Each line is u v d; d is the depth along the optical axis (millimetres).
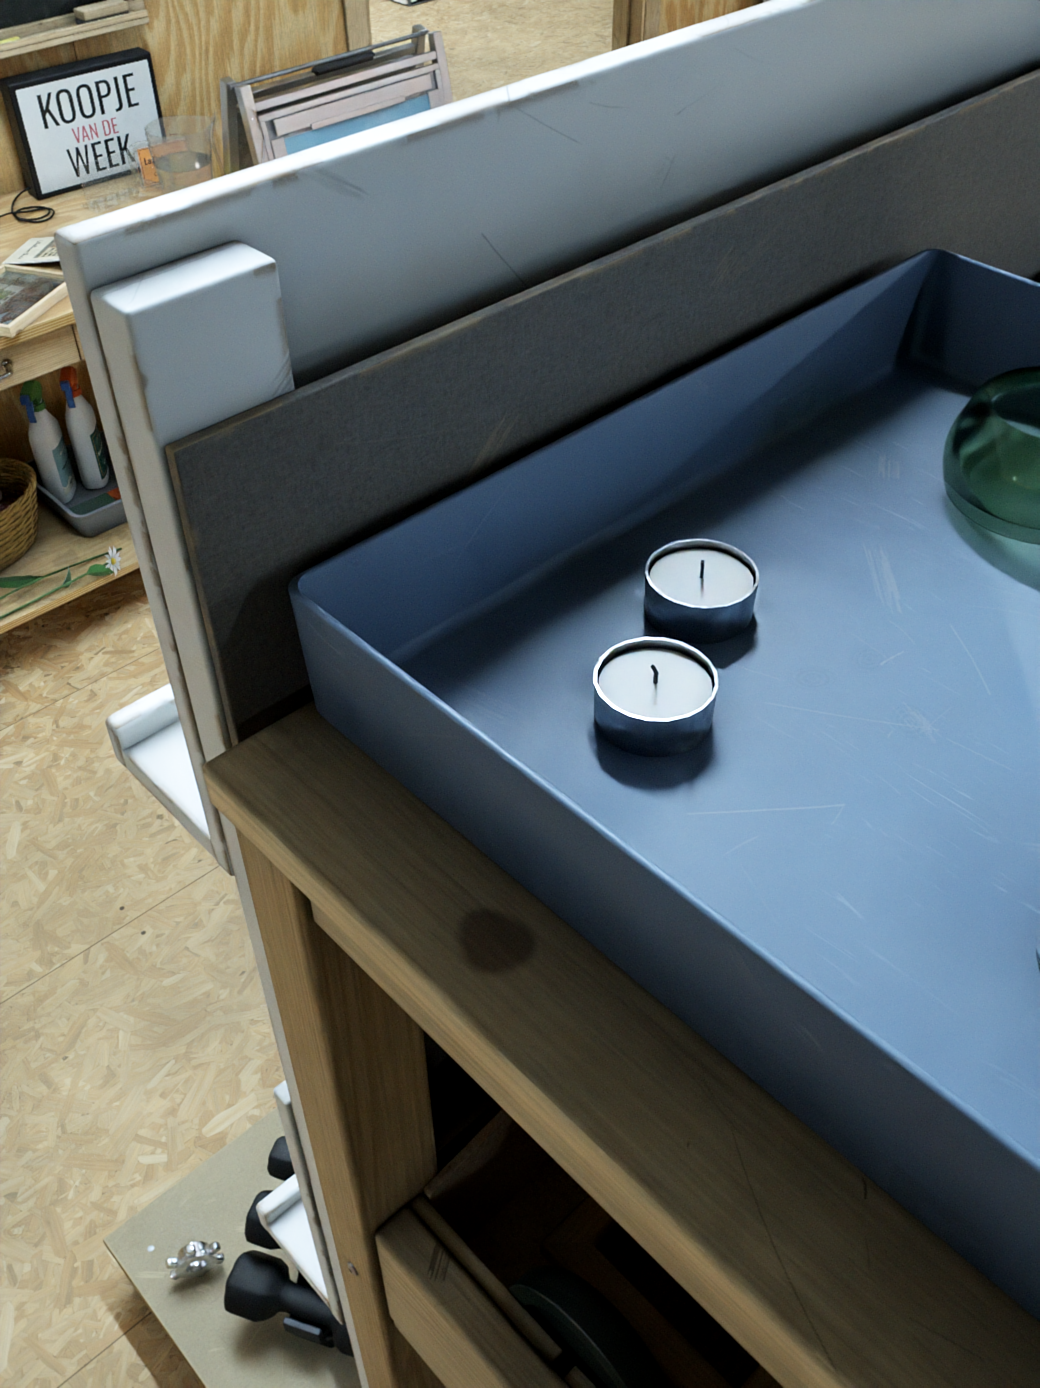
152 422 339
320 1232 693
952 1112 254
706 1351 590
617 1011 330
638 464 468
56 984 2110
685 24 3694
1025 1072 311
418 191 386
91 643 2741
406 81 2692
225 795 391
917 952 337
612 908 321
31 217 2513
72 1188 1854
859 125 524
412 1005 378
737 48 451
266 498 372
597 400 455
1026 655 422
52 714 2582
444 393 401
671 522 479
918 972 332
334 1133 511
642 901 307
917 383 552
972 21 543
